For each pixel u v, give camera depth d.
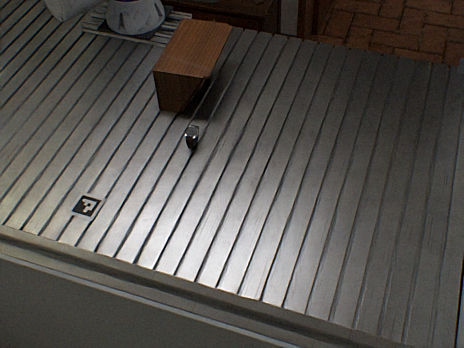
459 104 1.680
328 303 1.272
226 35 1.690
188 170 1.546
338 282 1.320
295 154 1.571
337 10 3.445
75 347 0.881
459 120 1.653
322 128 1.651
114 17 1.885
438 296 1.275
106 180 1.533
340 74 1.806
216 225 1.423
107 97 1.754
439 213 1.424
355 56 1.844
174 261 1.358
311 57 1.854
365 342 0.628
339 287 1.311
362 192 1.491
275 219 1.429
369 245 1.369
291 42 1.905
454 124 1.627
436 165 1.528
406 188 1.495
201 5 2.690
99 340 0.819
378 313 1.252
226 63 1.843
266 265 1.342
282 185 1.501
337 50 1.868
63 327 0.831
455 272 1.313
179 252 1.374
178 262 1.356
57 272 0.700
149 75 1.832
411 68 1.795
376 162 1.542
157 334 0.726
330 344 0.628
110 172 1.551
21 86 1.815
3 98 1.767
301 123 1.650
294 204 1.473
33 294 0.772
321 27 3.337
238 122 1.662
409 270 1.320
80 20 2.047
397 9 3.430
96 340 0.824
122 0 1.830
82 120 1.708
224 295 0.672
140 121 1.679
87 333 0.815
